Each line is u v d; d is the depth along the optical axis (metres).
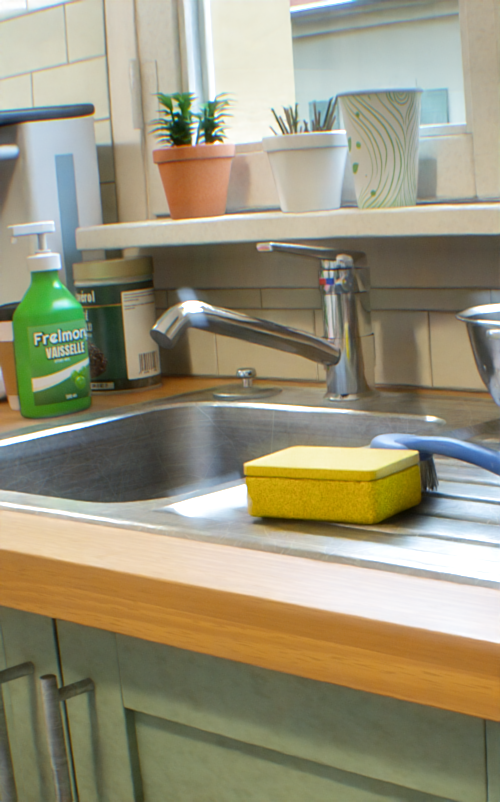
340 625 0.733
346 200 1.448
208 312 1.228
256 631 0.775
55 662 0.956
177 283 1.648
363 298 1.351
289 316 1.547
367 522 0.914
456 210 1.245
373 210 1.306
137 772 0.936
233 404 1.428
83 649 0.932
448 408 1.310
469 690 0.689
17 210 1.570
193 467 1.461
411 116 1.315
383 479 0.916
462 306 1.398
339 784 0.819
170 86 1.566
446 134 1.356
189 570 0.828
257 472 0.942
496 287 1.368
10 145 1.537
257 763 0.860
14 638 0.981
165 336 1.201
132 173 1.652
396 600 0.746
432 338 1.431
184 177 1.471
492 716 0.684
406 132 1.316
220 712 0.858
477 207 1.231
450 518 0.927
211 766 0.889
